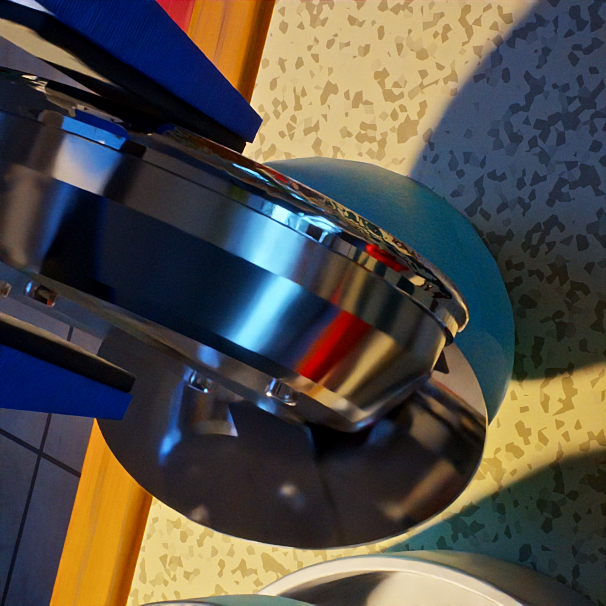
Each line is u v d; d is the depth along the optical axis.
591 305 0.314
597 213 0.314
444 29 0.340
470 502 0.329
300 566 0.356
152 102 0.165
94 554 0.396
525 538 0.320
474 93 0.334
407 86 0.345
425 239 0.290
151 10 0.159
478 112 0.333
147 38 0.160
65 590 0.402
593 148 0.316
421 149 0.342
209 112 0.170
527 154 0.325
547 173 0.322
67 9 0.151
